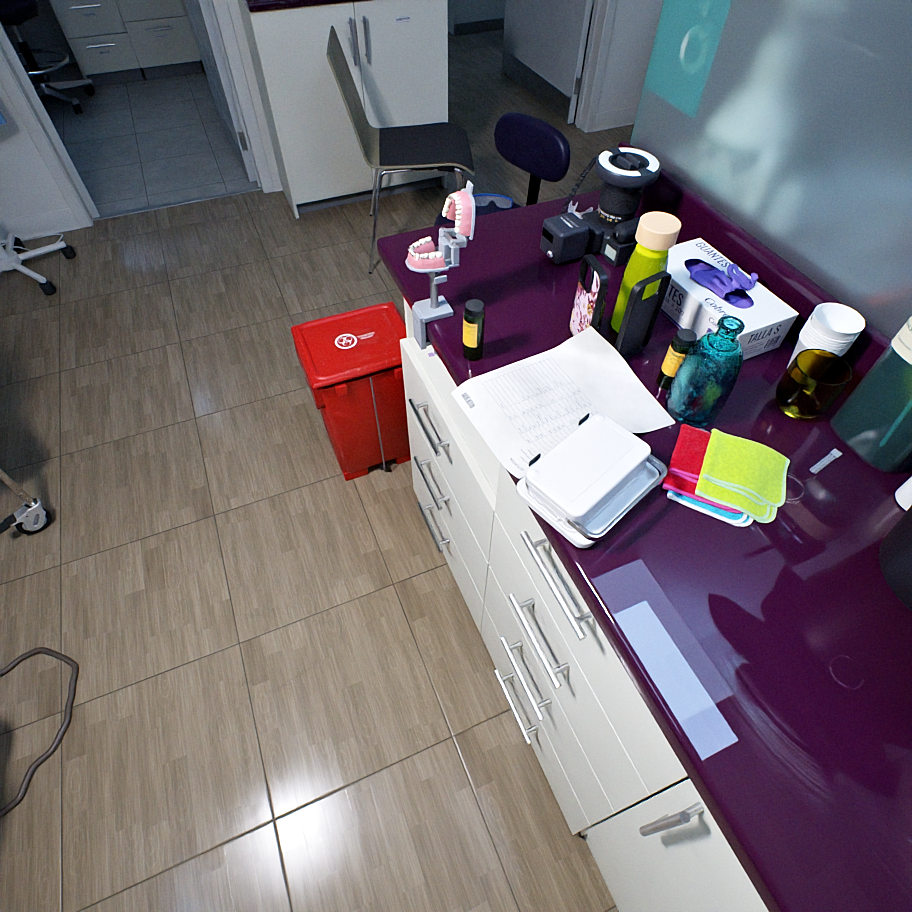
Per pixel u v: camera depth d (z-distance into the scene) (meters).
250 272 2.634
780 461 0.803
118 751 1.409
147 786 1.364
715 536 0.741
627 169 1.028
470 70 4.201
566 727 1.060
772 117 0.907
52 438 2.015
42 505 1.844
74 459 1.960
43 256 2.690
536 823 1.329
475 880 1.262
